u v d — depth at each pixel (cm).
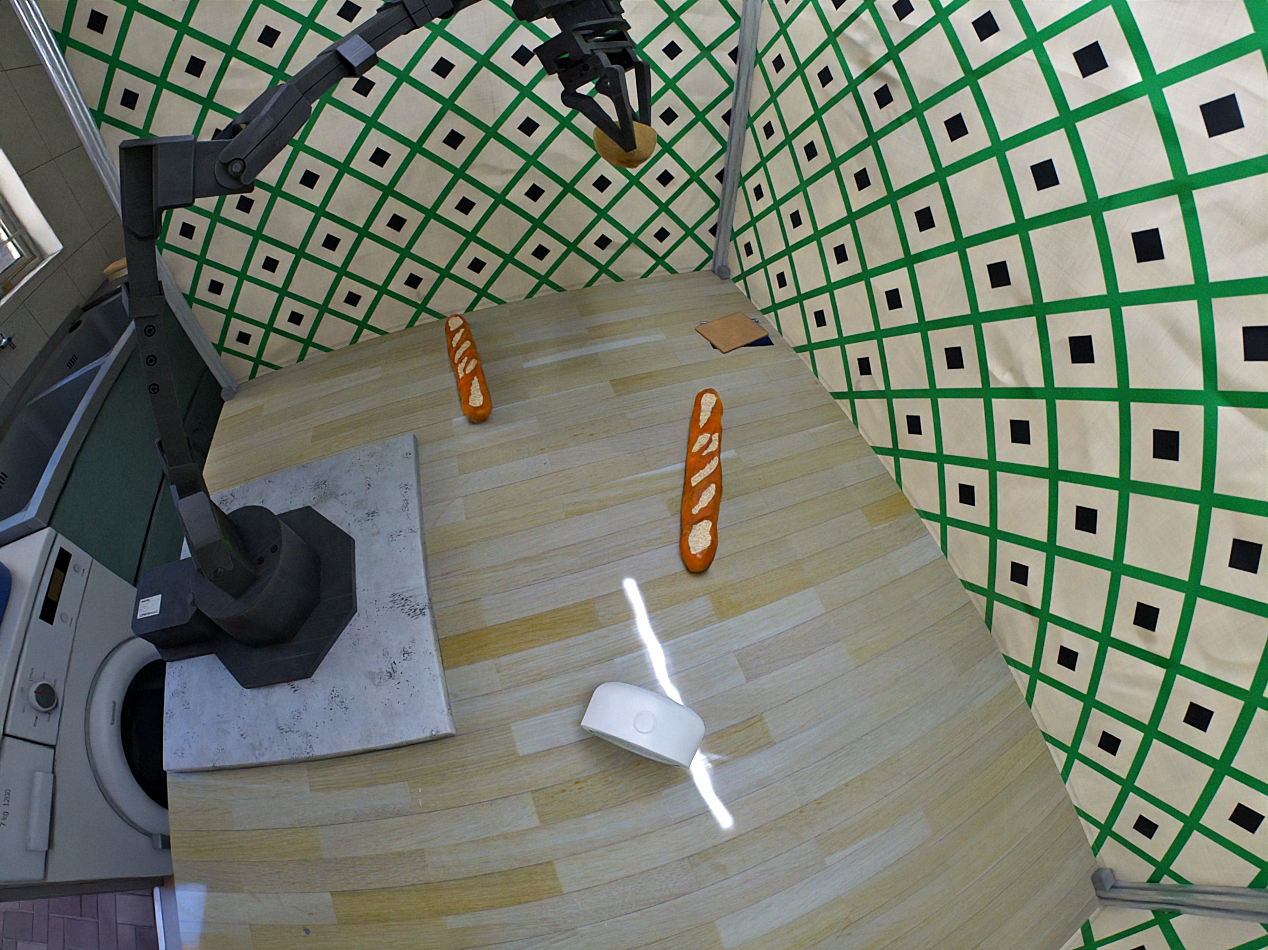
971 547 43.4
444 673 40.0
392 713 35.8
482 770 35.0
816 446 57.1
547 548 48.3
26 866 20.3
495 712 38.2
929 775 33.7
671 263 78.8
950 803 31.7
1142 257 18.6
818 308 59.7
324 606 40.4
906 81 31.5
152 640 33.2
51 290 73.5
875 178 41.5
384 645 39.5
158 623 32.7
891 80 33.0
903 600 44.7
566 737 37.2
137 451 77.8
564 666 41.1
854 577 46.5
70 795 32.6
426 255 62.8
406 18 20.4
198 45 26.0
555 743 36.8
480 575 46.2
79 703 41.9
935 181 34.4
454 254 64.4
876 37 31.5
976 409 39.2
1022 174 25.5
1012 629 38.6
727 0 43.3
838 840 31.1
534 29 41.8
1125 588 25.2
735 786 34.6
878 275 47.0
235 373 62.7
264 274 53.3
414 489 50.2
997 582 40.2
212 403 114.2
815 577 46.6
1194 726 17.6
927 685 39.0
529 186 60.0
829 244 53.0
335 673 37.4
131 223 15.1
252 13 26.6
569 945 26.1
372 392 62.1
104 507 63.9
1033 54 18.9
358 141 45.6
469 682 39.7
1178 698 19.4
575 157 58.5
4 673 29.2
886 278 45.9
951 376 41.3
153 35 22.1
